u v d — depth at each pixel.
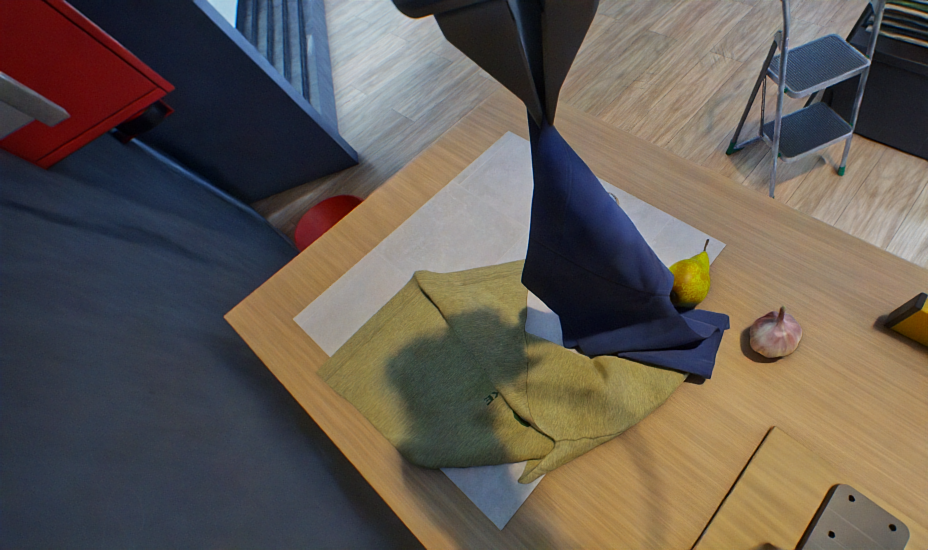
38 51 0.500
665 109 1.619
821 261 0.418
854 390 0.359
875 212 1.309
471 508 0.348
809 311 0.395
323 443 0.425
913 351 0.368
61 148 0.555
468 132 0.561
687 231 0.450
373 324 0.436
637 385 0.364
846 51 1.104
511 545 0.333
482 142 0.549
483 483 0.355
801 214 0.445
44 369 0.268
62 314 0.326
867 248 0.419
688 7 1.906
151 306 0.430
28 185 0.480
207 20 1.120
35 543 0.183
